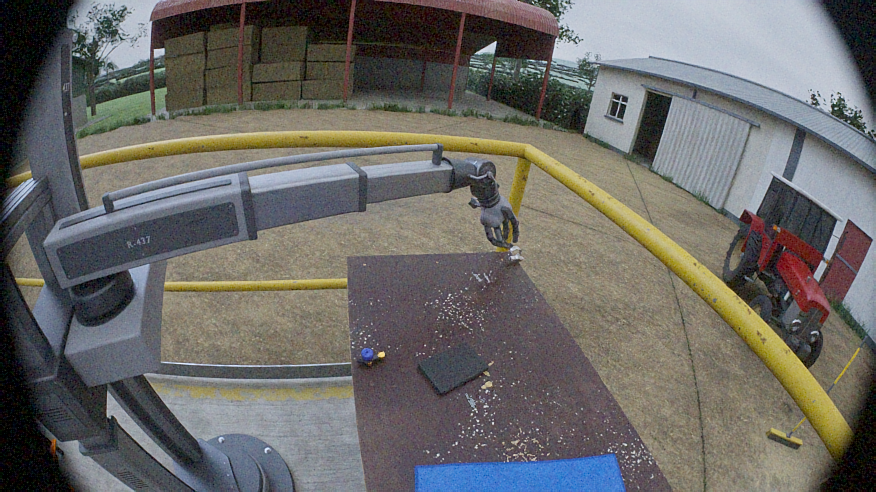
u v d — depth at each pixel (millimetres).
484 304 812
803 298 2123
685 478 1518
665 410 2068
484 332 727
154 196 378
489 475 439
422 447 473
